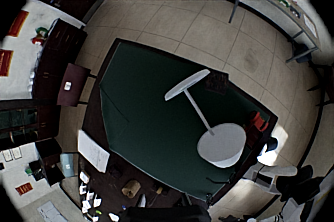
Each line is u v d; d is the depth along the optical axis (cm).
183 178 55.8
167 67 52.8
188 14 114.0
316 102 71.1
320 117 62.7
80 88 82.7
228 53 109.9
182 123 53.5
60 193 227.4
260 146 45.3
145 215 9.4
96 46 149.6
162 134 56.1
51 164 161.6
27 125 97.4
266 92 102.8
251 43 100.2
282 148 99.6
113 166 61.9
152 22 125.7
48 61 103.1
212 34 111.2
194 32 115.9
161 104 55.0
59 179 199.9
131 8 130.4
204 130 51.5
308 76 74.0
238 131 37.8
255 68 103.6
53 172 201.1
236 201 119.5
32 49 70.3
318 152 49.6
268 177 42.6
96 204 74.4
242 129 37.2
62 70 143.1
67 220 146.7
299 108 87.6
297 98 87.8
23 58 58.2
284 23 59.3
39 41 71.4
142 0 124.9
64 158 85.7
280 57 90.0
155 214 9.7
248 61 104.9
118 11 136.1
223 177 50.9
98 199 73.7
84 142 68.7
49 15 59.6
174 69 52.1
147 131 57.7
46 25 69.5
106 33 143.6
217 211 127.4
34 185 117.9
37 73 90.2
